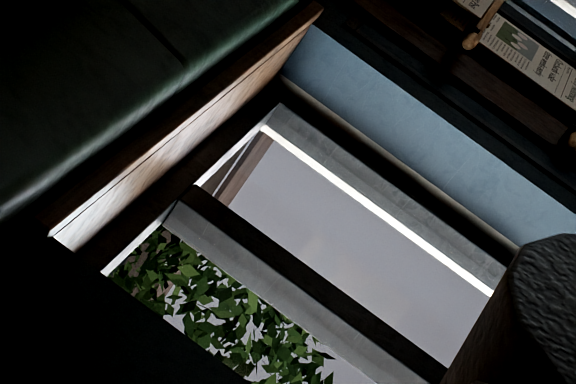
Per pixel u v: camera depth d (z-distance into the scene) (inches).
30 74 71.93
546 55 137.01
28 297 65.08
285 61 114.75
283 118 114.15
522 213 113.98
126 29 82.70
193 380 67.11
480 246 113.26
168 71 82.84
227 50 93.47
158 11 87.32
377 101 114.36
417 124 114.08
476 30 121.69
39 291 65.90
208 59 88.99
